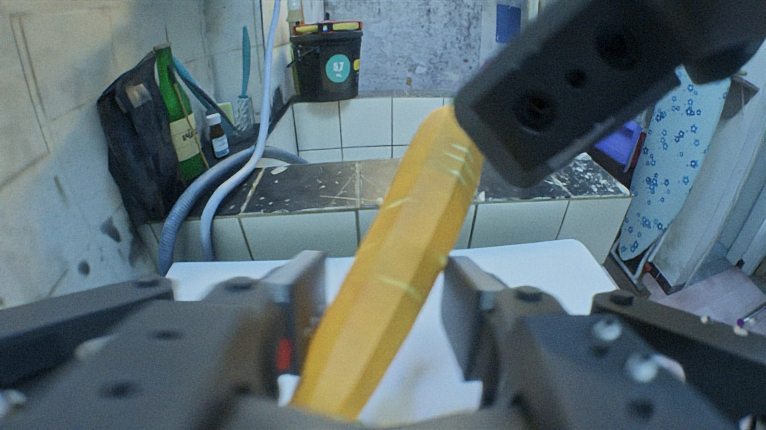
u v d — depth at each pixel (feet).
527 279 1.070
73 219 0.777
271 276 0.208
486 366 0.170
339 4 6.783
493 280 0.214
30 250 0.553
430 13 7.080
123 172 1.017
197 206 1.276
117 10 0.850
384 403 0.718
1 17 0.329
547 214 1.350
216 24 1.785
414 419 0.677
